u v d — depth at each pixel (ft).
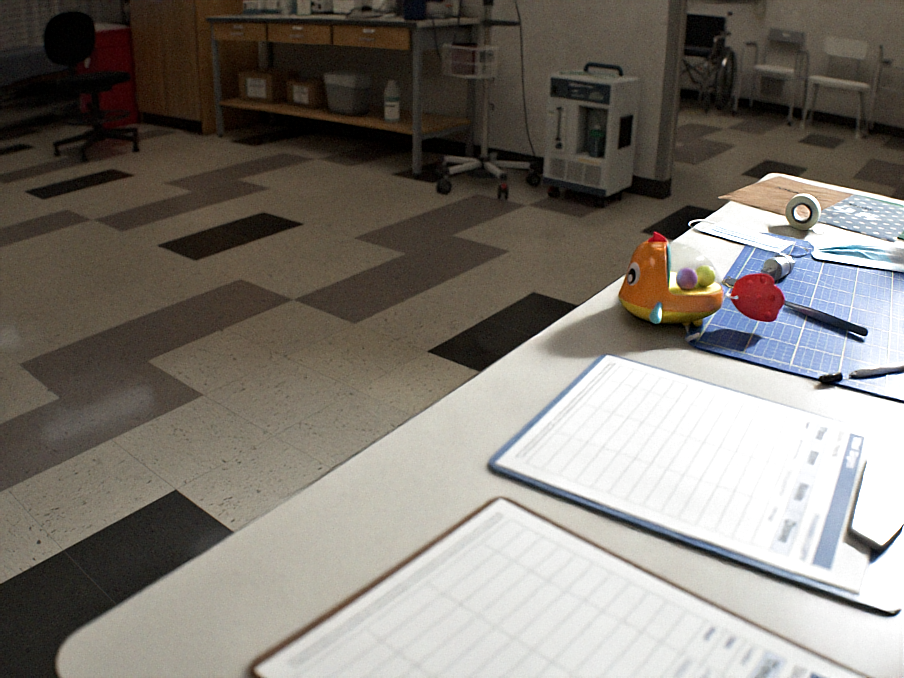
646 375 2.301
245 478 5.745
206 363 7.418
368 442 6.234
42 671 3.891
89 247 10.516
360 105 15.048
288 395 6.895
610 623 1.397
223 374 7.225
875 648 1.295
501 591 1.485
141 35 18.150
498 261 10.046
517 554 1.586
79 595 4.494
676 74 12.147
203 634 1.373
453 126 14.344
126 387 6.950
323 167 14.635
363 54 16.158
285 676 1.275
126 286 9.194
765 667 1.268
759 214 3.938
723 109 22.559
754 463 1.870
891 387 2.222
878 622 1.357
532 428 2.037
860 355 2.426
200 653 1.329
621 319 2.704
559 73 12.008
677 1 11.534
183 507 5.390
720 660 1.294
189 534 5.121
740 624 1.374
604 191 12.040
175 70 17.623
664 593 1.466
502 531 1.655
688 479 1.818
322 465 5.929
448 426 2.071
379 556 1.599
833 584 1.453
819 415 2.080
